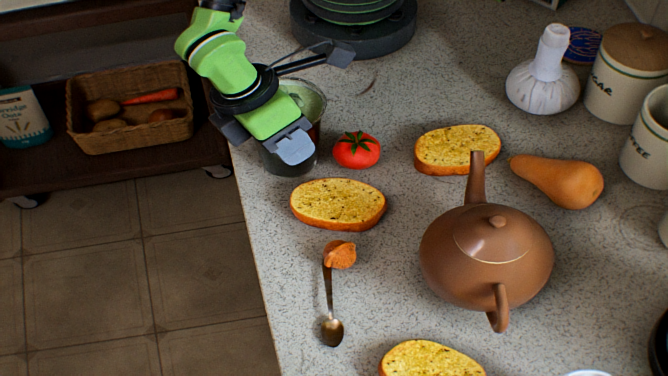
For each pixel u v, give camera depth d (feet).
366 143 3.353
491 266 2.742
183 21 7.181
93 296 6.355
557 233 3.221
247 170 3.449
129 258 6.569
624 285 3.065
